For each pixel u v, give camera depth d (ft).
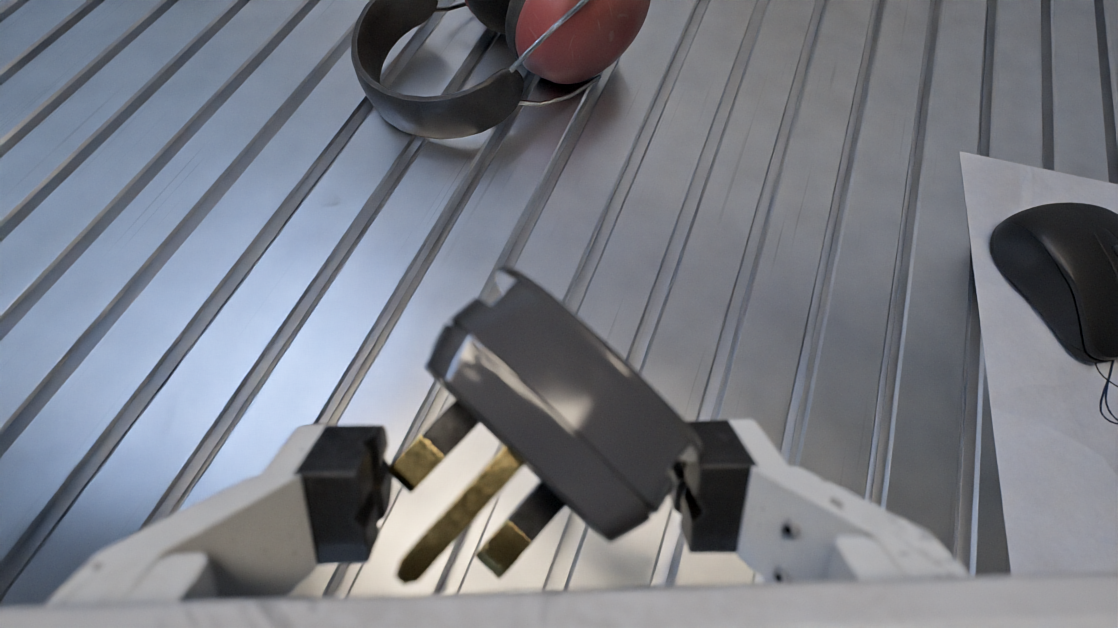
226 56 1.216
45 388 0.888
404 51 1.263
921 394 0.965
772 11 1.400
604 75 1.319
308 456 0.283
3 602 0.749
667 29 1.345
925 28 1.408
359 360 0.947
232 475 0.837
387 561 0.799
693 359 0.968
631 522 0.247
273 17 1.279
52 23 1.227
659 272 1.046
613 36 1.111
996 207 1.161
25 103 1.124
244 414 0.878
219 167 1.085
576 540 0.864
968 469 0.931
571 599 0.169
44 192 1.052
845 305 1.035
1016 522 0.878
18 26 1.217
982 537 0.865
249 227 1.029
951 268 1.087
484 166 1.176
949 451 0.923
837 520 0.245
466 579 0.795
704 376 0.955
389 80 1.247
